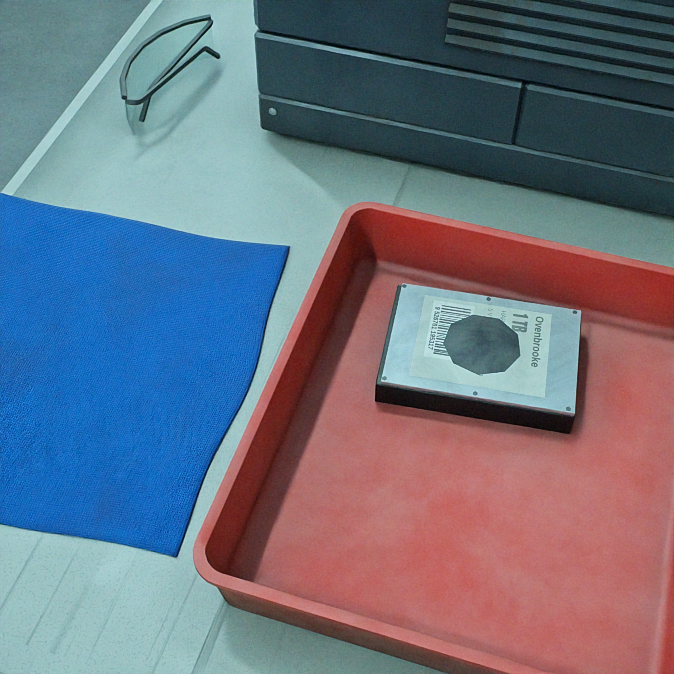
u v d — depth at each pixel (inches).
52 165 36.15
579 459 28.12
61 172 35.91
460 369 28.84
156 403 29.39
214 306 31.84
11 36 101.80
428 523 26.79
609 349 30.68
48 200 34.97
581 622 25.04
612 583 25.73
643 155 32.63
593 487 27.54
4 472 27.84
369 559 26.10
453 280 32.35
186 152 36.67
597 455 28.21
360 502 27.18
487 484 27.58
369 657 24.58
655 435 28.66
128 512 27.05
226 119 37.91
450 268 32.15
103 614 25.24
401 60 32.85
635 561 26.13
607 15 29.25
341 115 35.25
